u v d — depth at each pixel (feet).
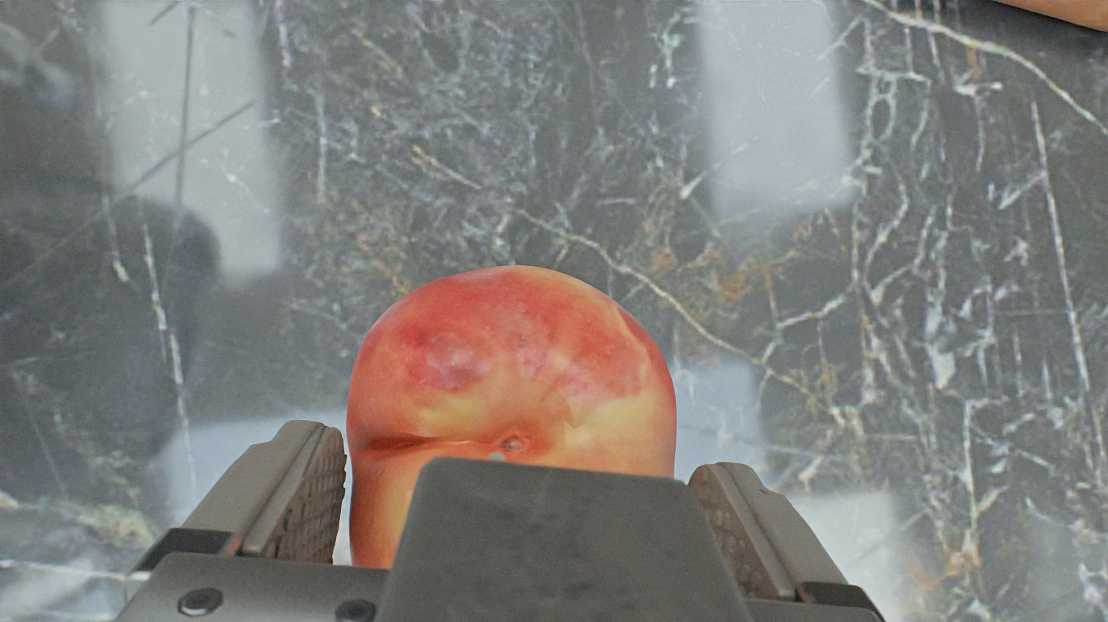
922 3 0.951
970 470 0.949
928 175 0.949
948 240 0.950
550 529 0.209
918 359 0.947
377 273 0.909
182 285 0.896
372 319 0.908
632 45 0.929
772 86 0.939
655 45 0.931
